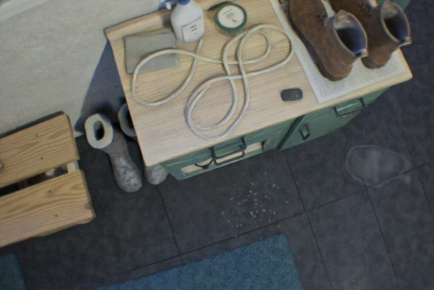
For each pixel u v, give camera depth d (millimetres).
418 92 1869
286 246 1737
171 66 1065
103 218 1781
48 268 1739
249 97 1054
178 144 1034
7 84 1132
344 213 1765
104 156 1837
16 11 808
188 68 1073
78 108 1535
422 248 1721
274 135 1303
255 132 1143
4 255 1748
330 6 1101
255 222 1766
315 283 1707
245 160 1821
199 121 1044
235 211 1778
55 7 877
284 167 1811
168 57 1051
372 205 1768
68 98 1409
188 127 1042
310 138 1691
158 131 1041
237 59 1076
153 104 1047
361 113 1853
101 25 1033
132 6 999
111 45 1096
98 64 1245
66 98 1403
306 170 1806
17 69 1075
